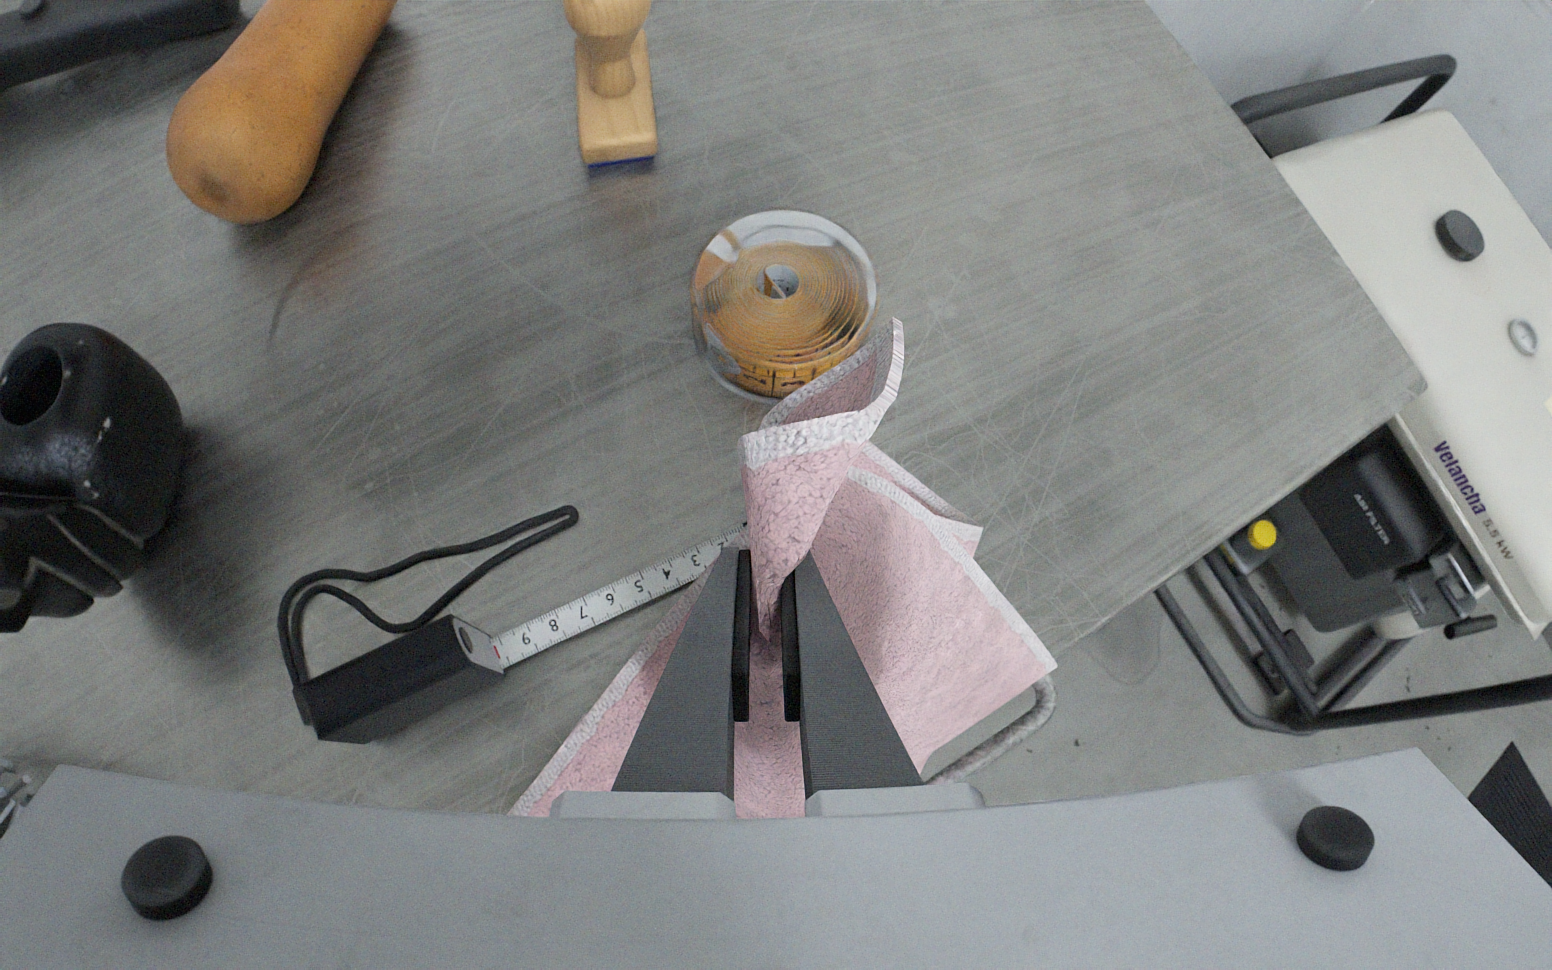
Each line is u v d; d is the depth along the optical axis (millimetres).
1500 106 1197
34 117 169
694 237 291
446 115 260
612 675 231
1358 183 904
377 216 238
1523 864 61
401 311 234
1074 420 331
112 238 183
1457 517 877
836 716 89
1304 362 392
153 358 184
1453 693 929
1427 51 1244
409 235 242
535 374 250
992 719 1102
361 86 247
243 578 184
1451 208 967
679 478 261
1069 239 361
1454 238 913
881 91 349
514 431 241
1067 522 314
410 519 216
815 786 77
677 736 79
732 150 309
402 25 261
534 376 249
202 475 185
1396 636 1183
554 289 261
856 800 74
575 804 63
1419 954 51
